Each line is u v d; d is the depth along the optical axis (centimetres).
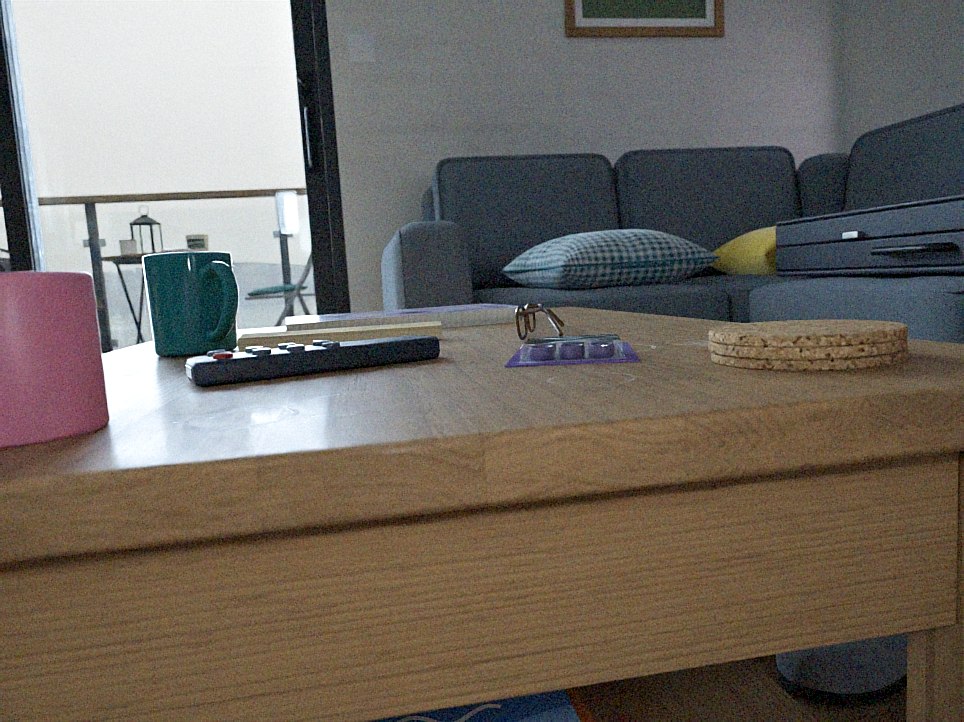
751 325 41.9
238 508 24.0
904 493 33.3
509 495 25.7
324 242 236.1
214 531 23.9
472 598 30.0
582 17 233.1
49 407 28.7
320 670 29.2
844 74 252.1
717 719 53.4
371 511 24.8
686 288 154.3
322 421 29.5
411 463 24.9
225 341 67.5
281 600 28.6
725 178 218.0
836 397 28.0
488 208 204.4
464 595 29.9
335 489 24.5
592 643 31.2
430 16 225.4
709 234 215.0
